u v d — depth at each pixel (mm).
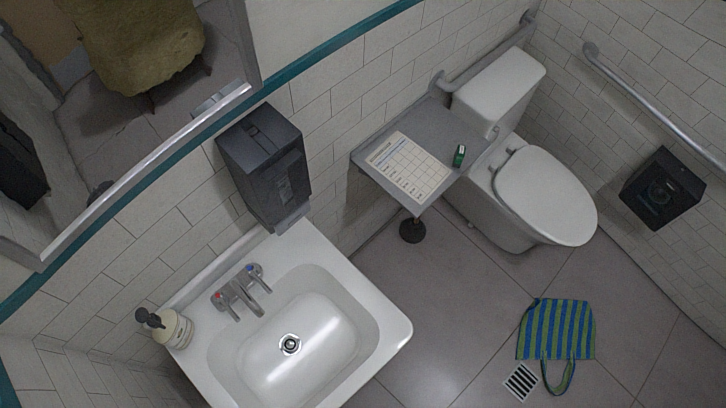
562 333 1744
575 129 1760
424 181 1135
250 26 568
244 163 656
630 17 1162
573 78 1576
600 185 1843
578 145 1808
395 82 1040
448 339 1781
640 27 1156
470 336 1786
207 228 861
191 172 695
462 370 1719
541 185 1587
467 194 1842
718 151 1192
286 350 1076
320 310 1127
